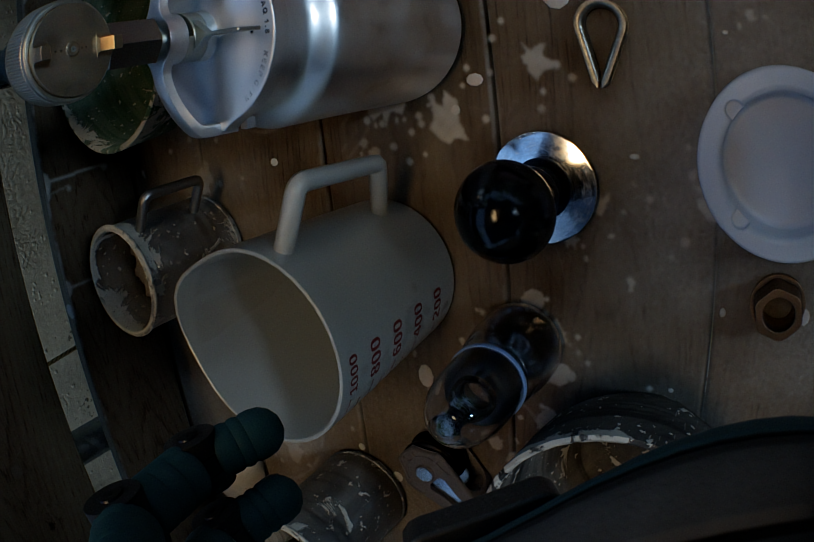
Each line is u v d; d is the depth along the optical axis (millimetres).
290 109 275
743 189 290
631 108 314
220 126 263
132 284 495
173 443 124
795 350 301
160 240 437
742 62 272
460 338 421
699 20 277
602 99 321
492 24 339
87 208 514
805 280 287
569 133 338
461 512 51
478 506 51
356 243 341
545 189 282
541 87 337
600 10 304
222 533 118
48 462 484
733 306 316
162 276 430
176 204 483
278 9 230
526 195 276
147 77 474
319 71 260
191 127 250
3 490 439
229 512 122
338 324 298
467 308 411
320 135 429
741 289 311
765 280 297
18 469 455
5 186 1081
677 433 278
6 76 172
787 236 270
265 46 235
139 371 578
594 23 308
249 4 232
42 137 464
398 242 365
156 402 598
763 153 278
